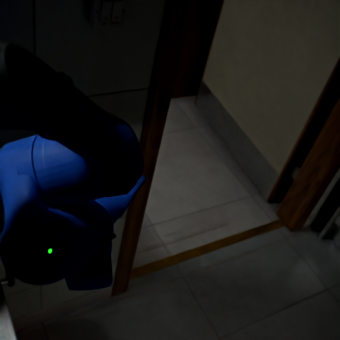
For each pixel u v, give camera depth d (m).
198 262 1.943
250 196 2.314
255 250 2.052
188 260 1.941
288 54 1.978
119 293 1.754
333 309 1.892
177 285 1.837
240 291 1.873
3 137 0.971
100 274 0.610
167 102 1.128
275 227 2.181
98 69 0.965
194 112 2.786
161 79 1.064
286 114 2.052
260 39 2.139
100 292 1.675
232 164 2.479
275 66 2.070
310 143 2.252
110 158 0.469
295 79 1.962
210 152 2.522
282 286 1.931
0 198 0.509
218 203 2.233
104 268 0.607
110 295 1.731
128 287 1.788
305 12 1.845
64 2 0.823
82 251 0.507
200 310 1.772
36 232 0.461
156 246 1.965
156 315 1.721
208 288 1.854
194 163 2.426
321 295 1.934
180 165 2.392
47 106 0.377
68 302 1.611
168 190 2.236
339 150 1.811
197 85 2.878
